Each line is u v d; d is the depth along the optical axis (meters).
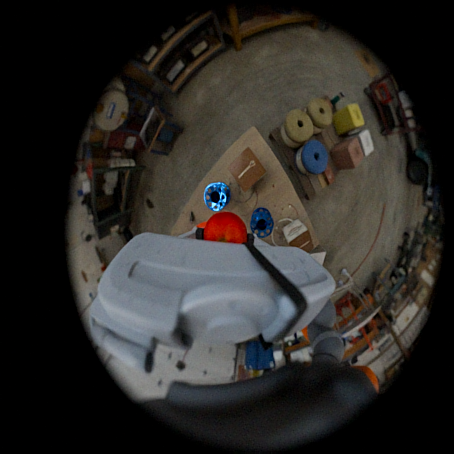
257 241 0.137
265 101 0.739
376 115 0.487
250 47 0.407
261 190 0.384
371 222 1.120
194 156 0.956
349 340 1.132
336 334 0.238
